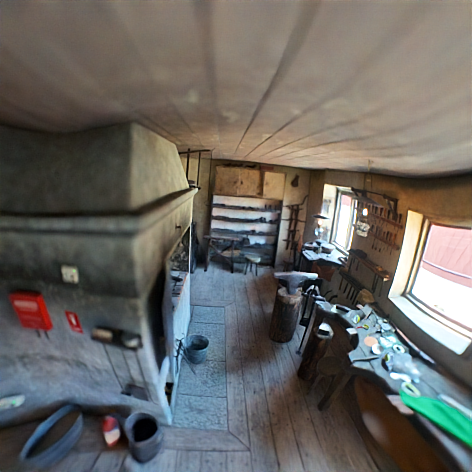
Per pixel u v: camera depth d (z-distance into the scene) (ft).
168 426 4.957
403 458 3.401
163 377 4.896
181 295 8.164
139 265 3.430
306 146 6.194
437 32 1.188
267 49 1.272
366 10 1.038
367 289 8.901
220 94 2.532
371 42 1.175
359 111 2.133
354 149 4.760
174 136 6.321
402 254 6.639
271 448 4.515
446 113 1.918
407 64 1.334
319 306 7.884
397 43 1.196
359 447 4.619
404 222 6.438
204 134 6.006
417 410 3.418
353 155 5.672
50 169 3.418
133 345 3.337
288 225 17.802
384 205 7.776
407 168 4.605
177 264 9.904
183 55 1.405
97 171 3.430
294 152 8.063
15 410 4.541
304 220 17.709
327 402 5.508
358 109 2.080
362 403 4.292
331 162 8.886
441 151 2.927
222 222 17.551
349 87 1.620
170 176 6.212
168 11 1.080
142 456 3.803
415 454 3.416
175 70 1.670
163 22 1.137
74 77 1.767
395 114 1.953
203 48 1.313
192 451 4.325
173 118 3.970
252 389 6.985
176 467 4.006
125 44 1.321
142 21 1.154
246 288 14.566
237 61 1.488
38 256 3.133
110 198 3.269
